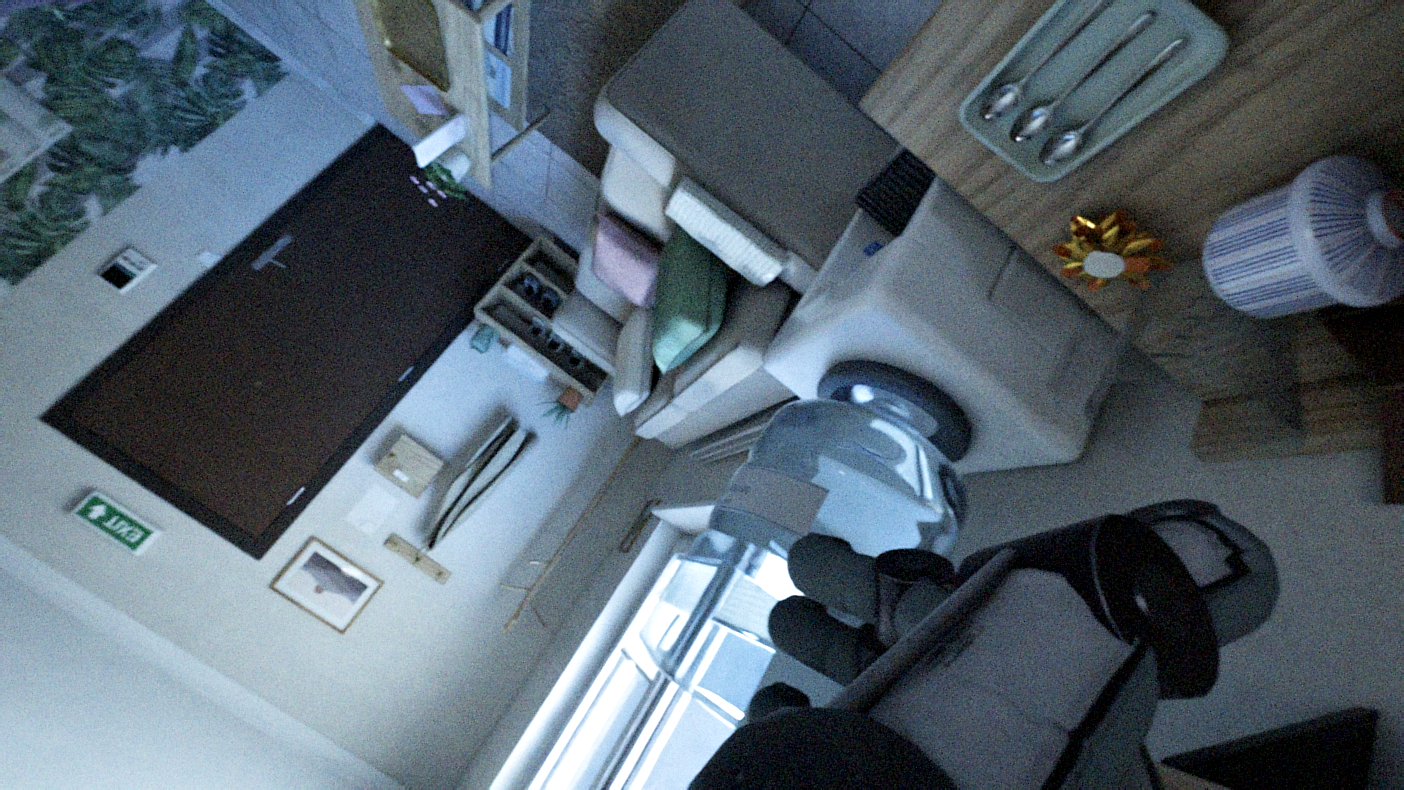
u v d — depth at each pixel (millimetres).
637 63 1211
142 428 2615
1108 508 643
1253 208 388
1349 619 414
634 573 2467
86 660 2168
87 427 2556
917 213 655
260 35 3146
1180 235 475
